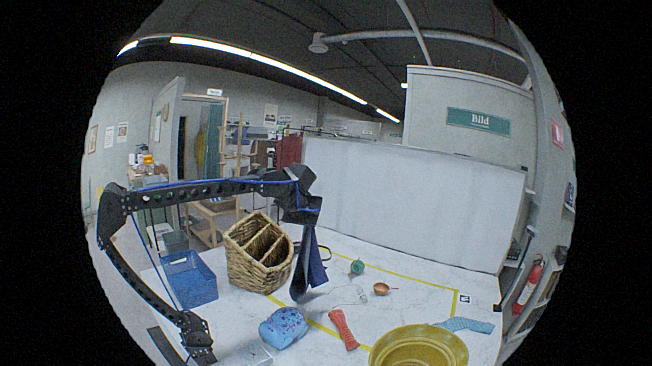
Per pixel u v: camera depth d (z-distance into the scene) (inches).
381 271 43.22
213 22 97.47
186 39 73.37
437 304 31.68
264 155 140.48
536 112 38.70
